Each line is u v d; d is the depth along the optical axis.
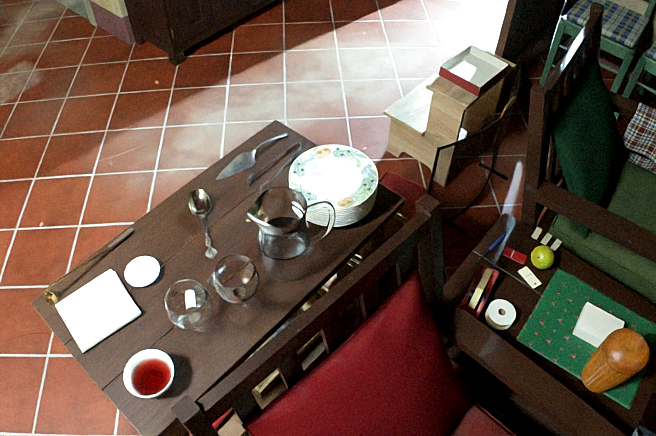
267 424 0.966
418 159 2.375
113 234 2.191
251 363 0.898
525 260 1.543
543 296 1.465
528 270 1.520
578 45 1.521
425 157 2.333
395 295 1.133
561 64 1.452
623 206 1.775
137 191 2.343
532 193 1.566
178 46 2.859
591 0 2.537
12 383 1.764
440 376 1.196
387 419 1.095
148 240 1.218
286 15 3.266
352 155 1.265
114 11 2.945
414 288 1.146
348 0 3.389
